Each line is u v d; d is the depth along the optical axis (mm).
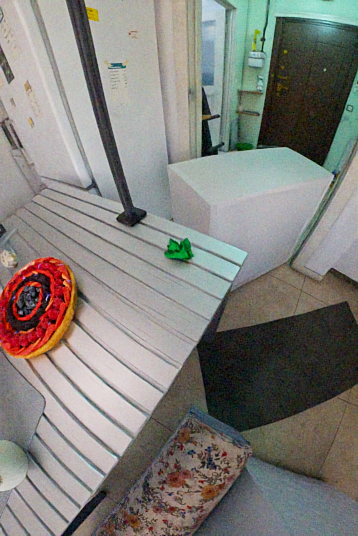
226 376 950
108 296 341
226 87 1678
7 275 374
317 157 2085
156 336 301
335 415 764
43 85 316
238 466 412
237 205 615
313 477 574
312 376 911
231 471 400
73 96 421
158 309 327
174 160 1174
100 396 244
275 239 987
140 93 636
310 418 781
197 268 373
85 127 549
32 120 486
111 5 240
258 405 853
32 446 178
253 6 818
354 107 1255
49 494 135
